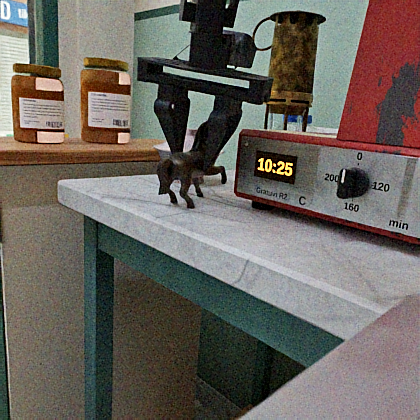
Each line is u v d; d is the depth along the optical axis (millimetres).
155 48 1249
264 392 1033
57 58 1289
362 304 254
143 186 567
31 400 655
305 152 404
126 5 1279
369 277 293
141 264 496
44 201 594
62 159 587
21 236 582
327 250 347
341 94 832
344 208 381
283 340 348
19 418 647
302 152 407
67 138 777
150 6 1242
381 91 349
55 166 594
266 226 409
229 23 412
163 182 424
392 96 343
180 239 378
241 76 396
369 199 362
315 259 322
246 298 374
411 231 339
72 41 1217
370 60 353
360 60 359
